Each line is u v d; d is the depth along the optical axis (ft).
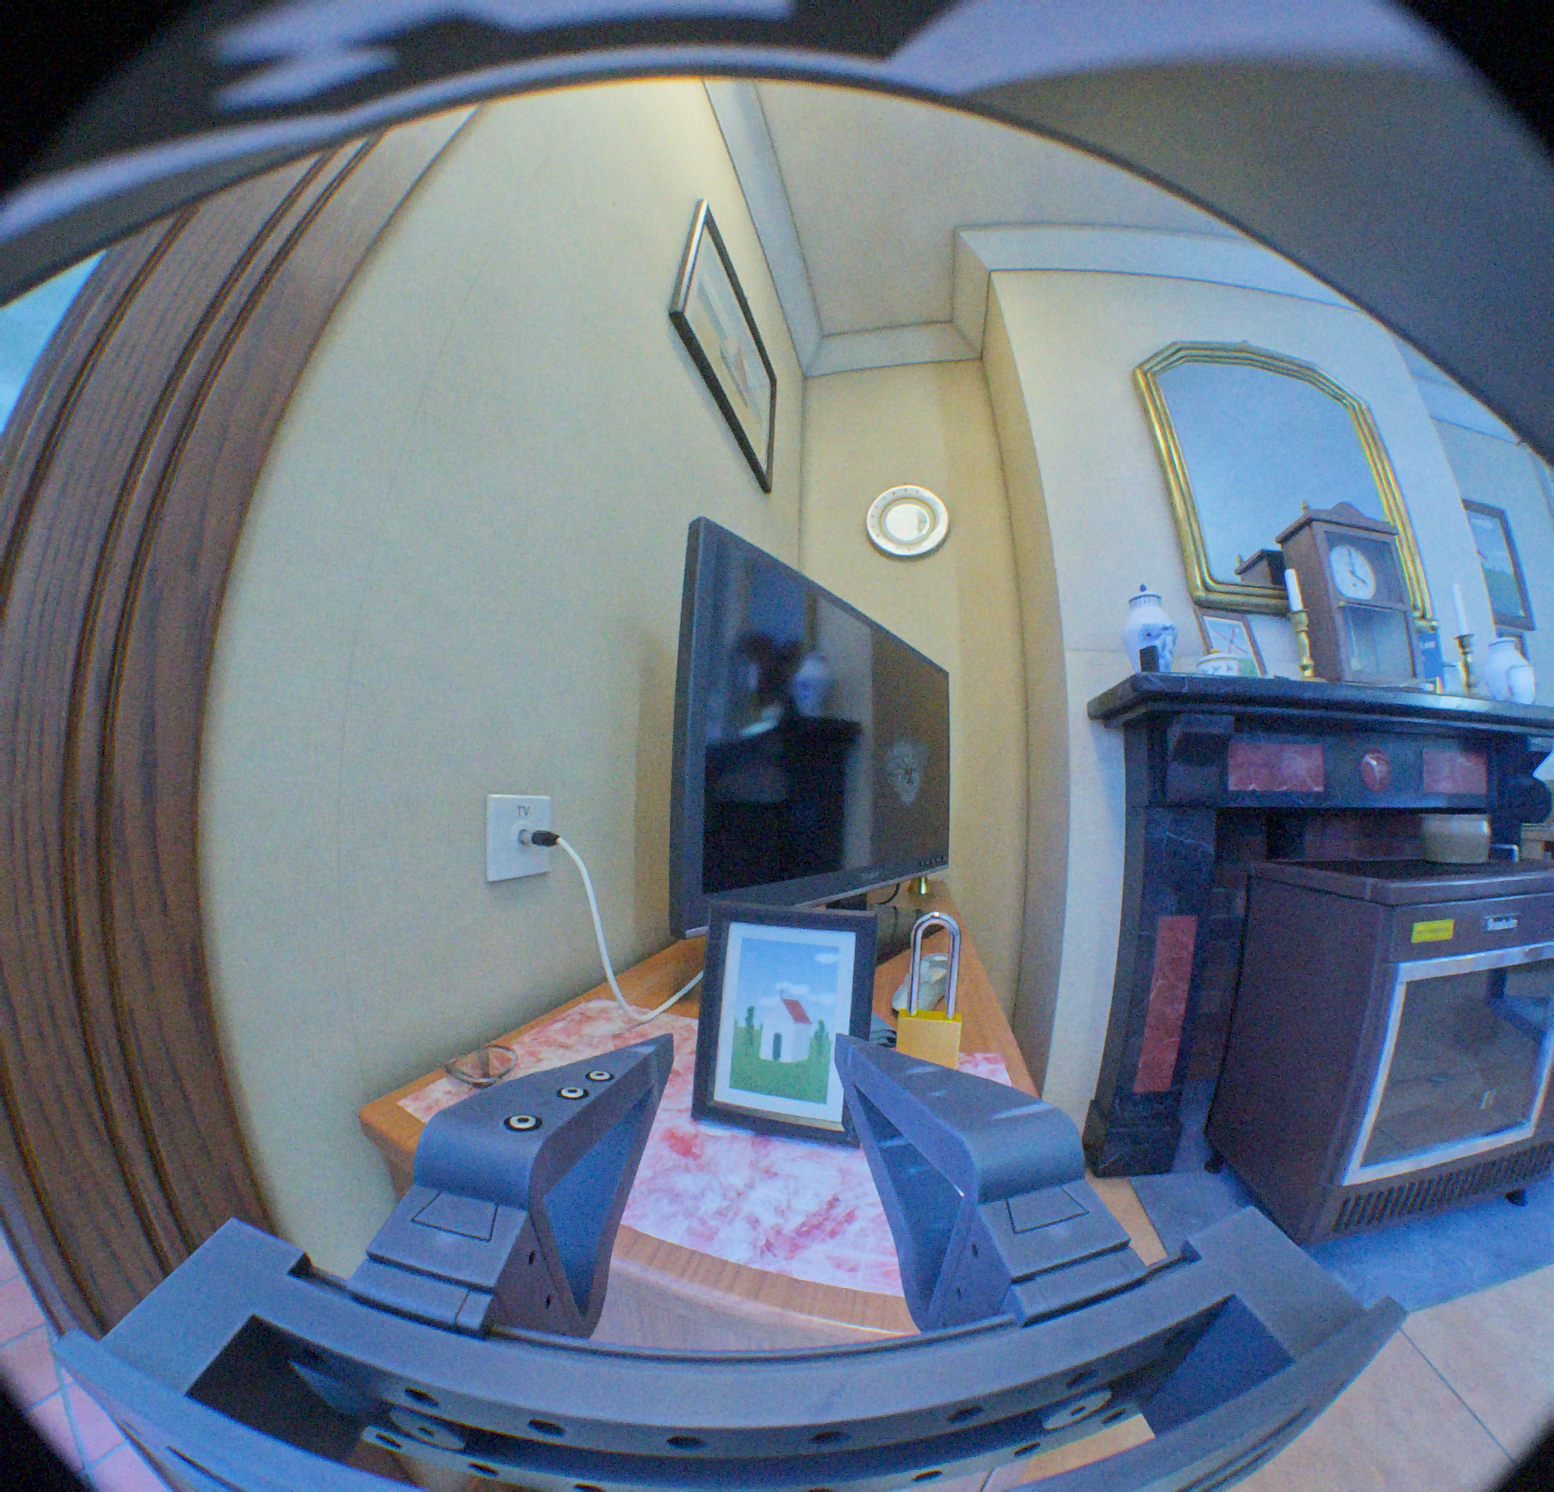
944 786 3.260
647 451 1.894
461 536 1.042
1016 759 4.261
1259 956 2.168
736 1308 0.448
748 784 1.699
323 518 0.671
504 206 0.816
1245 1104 1.989
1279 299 2.355
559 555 1.440
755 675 1.729
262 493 0.536
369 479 0.752
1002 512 4.347
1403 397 2.010
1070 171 2.144
